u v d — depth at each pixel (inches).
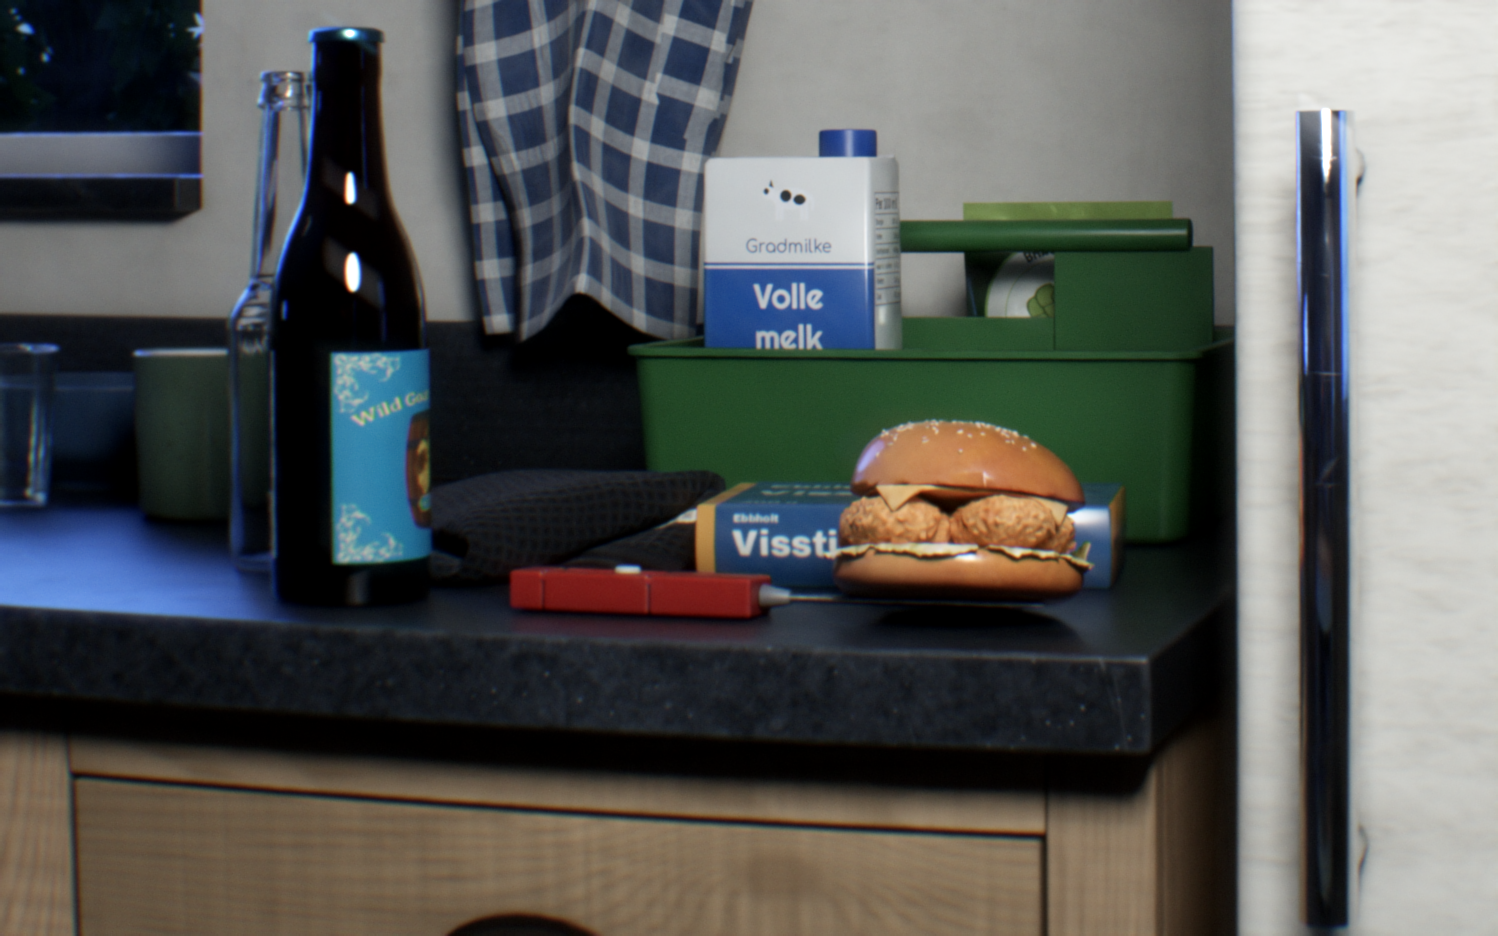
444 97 77.57
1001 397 62.39
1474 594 45.86
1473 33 46.34
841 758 49.76
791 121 75.28
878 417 63.02
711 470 63.91
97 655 51.68
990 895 49.02
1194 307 65.76
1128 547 61.65
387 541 52.89
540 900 50.91
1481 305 46.09
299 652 50.74
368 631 50.46
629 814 51.04
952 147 74.25
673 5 74.61
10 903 53.42
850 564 50.28
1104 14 73.52
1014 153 73.87
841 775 49.74
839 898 49.64
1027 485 50.03
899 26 74.74
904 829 49.84
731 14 75.18
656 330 72.42
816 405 63.34
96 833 53.04
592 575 52.08
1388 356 46.39
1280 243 46.89
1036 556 49.80
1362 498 46.36
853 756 49.71
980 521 49.85
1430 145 46.41
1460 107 46.33
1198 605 52.92
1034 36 73.91
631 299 71.93
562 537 56.52
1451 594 45.95
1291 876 46.29
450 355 76.31
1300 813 44.17
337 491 52.64
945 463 50.01
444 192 77.43
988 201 73.96
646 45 74.11
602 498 57.41
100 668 51.65
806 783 49.88
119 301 79.57
